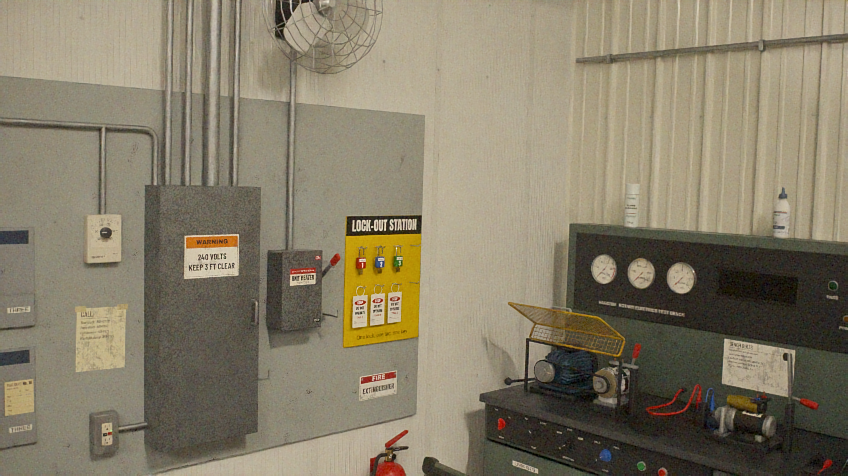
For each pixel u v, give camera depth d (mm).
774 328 3313
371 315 3379
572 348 3574
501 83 3874
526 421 3532
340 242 3281
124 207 2677
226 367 2843
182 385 2735
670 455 3010
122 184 2667
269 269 3046
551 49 4103
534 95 4039
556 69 4139
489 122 3837
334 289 3278
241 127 2947
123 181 2668
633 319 3797
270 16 3014
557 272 4258
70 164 2549
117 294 2681
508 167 3947
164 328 2678
